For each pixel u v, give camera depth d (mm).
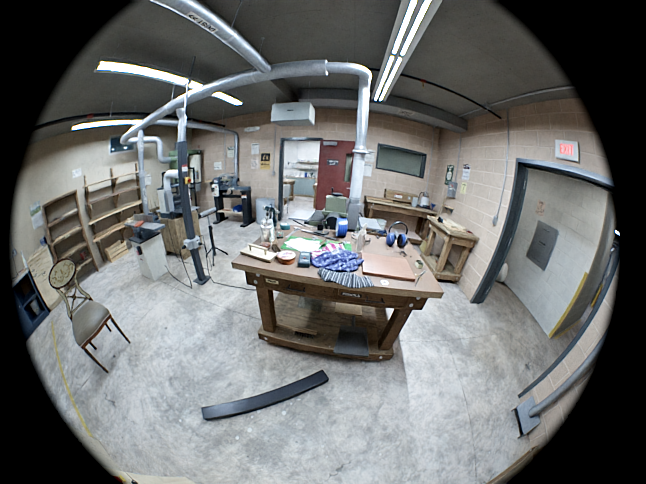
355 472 387
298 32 769
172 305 1483
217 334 1313
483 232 1694
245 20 501
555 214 840
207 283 1943
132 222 1632
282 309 1498
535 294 1223
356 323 1392
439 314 1651
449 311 1676
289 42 927
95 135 932
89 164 1057
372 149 3315
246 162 3916
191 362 985
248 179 4100
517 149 847
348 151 3265
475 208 1883
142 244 1519
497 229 1403
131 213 2495
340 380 1055
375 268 914
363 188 3720
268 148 3690
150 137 2098
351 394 943
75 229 938
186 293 1707
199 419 590
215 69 1201
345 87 1982
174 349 1032
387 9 337
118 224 2029
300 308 1530
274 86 1667
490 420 365
